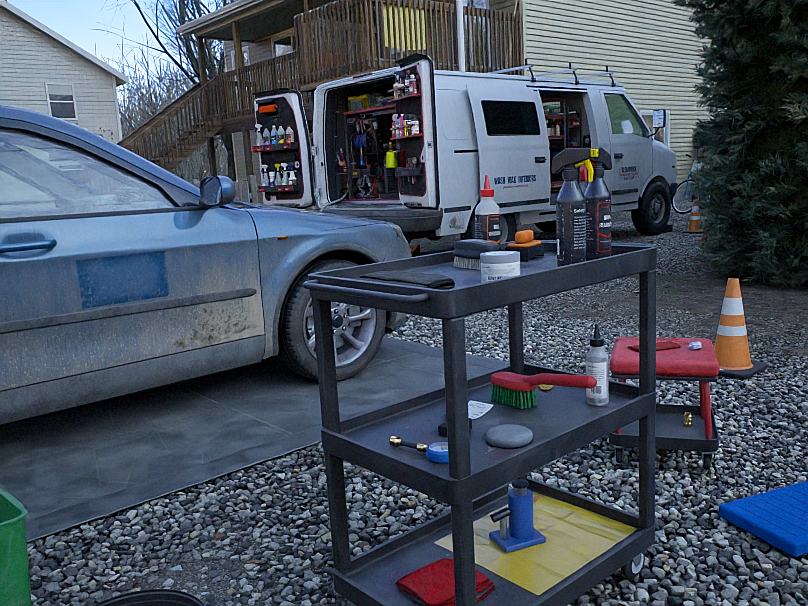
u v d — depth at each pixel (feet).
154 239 9.993
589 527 6.132
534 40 45.174
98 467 9.208
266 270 11.238
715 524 6.979
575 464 8.542
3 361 8.942
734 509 6.938
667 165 33.622
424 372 12.730
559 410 5.689
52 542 7.362
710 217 20.370
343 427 5.445
